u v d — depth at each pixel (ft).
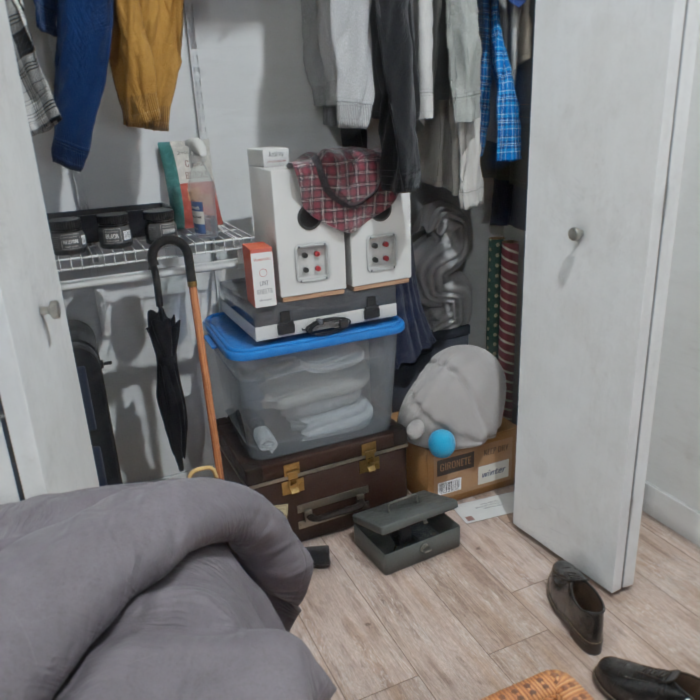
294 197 5.675
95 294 6.497
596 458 5.594
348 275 6.181
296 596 3.222
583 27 4.849
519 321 8.357
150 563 2.343
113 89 6.095
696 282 5.938
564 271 5.482
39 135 5.959
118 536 2.340
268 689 1.980
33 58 4.809
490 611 5.694
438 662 5.201
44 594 2.028
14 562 2.178
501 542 6.571
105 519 2.433
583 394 5.575
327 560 6.263
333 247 5.944
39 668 1.866
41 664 1.875
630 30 4.530
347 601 5.884
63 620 1.986
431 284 7.410
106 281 5.648
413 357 7.394
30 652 1.876
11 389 3.286
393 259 6.278
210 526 2.678
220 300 7.086
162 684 1.998
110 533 2.340
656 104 4.474
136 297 6.718
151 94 5.169
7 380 3.268
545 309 5.758
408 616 5.680
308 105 6.872
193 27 6.172
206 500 2.716
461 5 5.270
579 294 5.393
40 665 1.872
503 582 6.028
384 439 6.780
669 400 6.444
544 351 5.873
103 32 5.003
